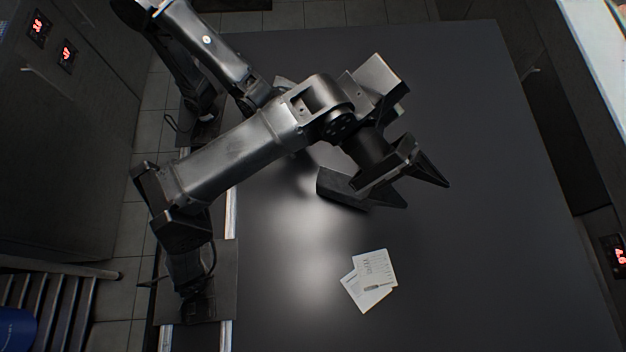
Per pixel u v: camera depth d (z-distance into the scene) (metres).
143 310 1.514
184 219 0.368
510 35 1.379
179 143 0.885
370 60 0.411
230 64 0.582
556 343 0.716
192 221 0.386
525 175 0.874
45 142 1.151
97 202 1.408
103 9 1.521
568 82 1.055
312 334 0.724
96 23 1.465
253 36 1.073
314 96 0.360
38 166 1.116
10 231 1.002
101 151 1.453
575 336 0.721
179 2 0.526
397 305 0.747
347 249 0.798
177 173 0.358
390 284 0.765
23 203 1.052
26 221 1.059
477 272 0.776
